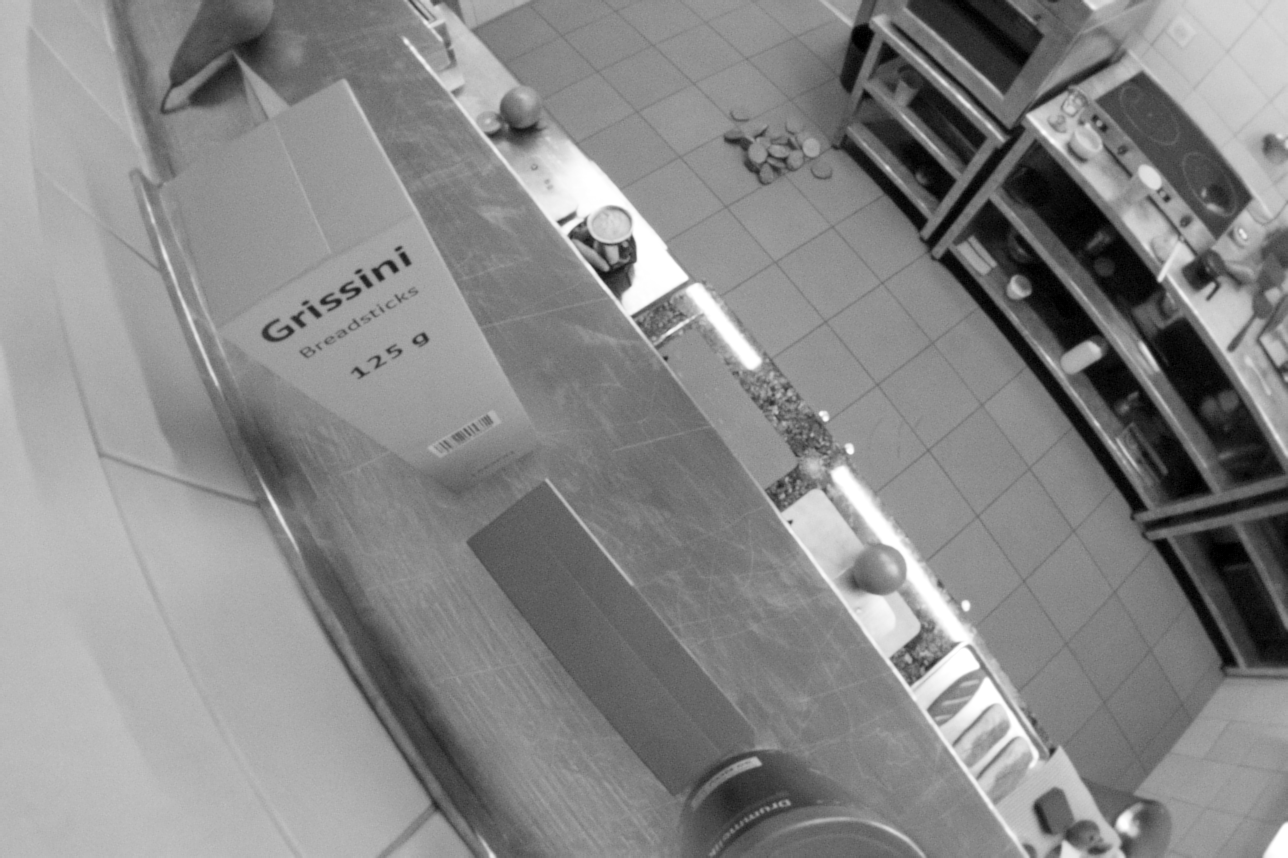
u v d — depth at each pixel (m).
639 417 0.413
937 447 2.300
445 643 0.378
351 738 0.290
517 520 0.302
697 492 0.402
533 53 2.745
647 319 1.479
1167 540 2.213
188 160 0.526
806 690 0.373
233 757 0.203
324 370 0.200
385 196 0.163
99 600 0.185
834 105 2.685
